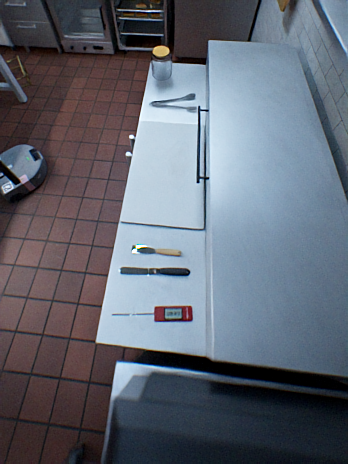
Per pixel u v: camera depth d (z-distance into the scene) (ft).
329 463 0.950
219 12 7.631
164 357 3.268
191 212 3.258
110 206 6.275
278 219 2.692
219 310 2.234
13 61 9.606
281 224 2.662
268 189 2.891
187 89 4.621
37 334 4.831
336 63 3.462
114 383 2.364
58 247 5.731
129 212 3.265
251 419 1.308
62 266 5.505
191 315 2.625
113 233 5.899
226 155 3.158
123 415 1.139
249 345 2.095
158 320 2.603
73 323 4.924
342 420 1.502
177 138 3.936
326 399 2.068
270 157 3.136
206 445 0.977
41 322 4.938
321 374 1.992
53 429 4.122
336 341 2.106
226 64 4.175
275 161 3.102
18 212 6.208
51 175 6.786
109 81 8.909
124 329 2.601
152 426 1.054
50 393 4.364
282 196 2.841
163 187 3.462
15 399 4.325
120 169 6.873
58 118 7.942
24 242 5.800
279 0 5.121
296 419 1.407
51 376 4.488
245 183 2.936
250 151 3.189
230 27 7.970
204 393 1.751
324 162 3.089
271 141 3.275
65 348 4.708
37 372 4.520
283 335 2.131
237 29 8.000
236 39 8.272
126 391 1.605
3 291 5.244
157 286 2.819
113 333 2.583
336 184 3.012
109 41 9.137
